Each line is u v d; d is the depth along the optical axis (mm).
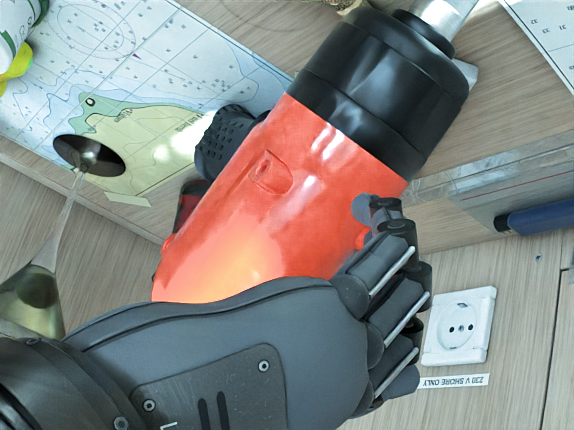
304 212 319
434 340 571
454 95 324
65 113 575
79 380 154
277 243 321
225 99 501
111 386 160
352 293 204
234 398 181
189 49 460
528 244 552
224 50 452
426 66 312
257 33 430
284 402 189
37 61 515
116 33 463
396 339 243
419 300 238
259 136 341
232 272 324
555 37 360
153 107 534
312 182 318
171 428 174
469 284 582
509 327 529
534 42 368
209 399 177
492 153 478
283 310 191
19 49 480
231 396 180
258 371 183
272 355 185
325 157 315
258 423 187
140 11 436
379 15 318
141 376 171
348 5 365
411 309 233
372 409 250
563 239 526
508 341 523
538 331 506
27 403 142
